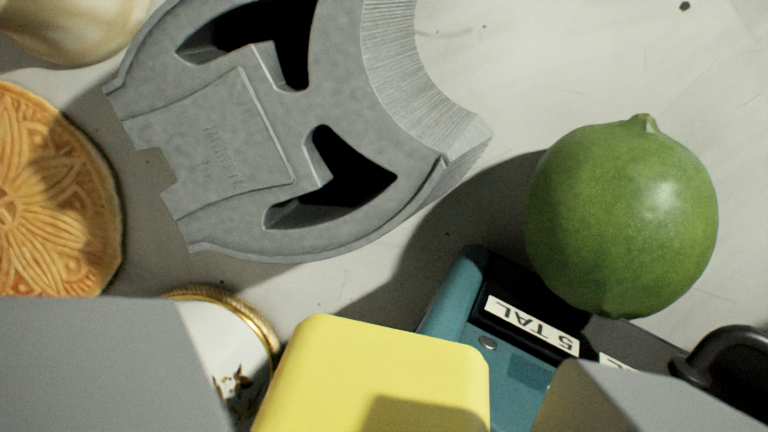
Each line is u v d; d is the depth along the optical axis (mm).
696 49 247
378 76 225
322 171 236
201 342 292
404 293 303
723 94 250
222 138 232
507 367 212
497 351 217
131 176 312
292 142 229
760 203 260
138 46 227
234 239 246
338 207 254
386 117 219
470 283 243
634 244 212
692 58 248
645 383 66
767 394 276
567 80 259
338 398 90
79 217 321
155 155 306
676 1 243
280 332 323
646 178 212
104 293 337
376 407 90
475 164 277
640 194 211
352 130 223
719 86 249
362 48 215
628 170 213
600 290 222
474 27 260
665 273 216
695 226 215
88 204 318
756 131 251
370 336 104
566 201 219
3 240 335
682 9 243
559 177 223
